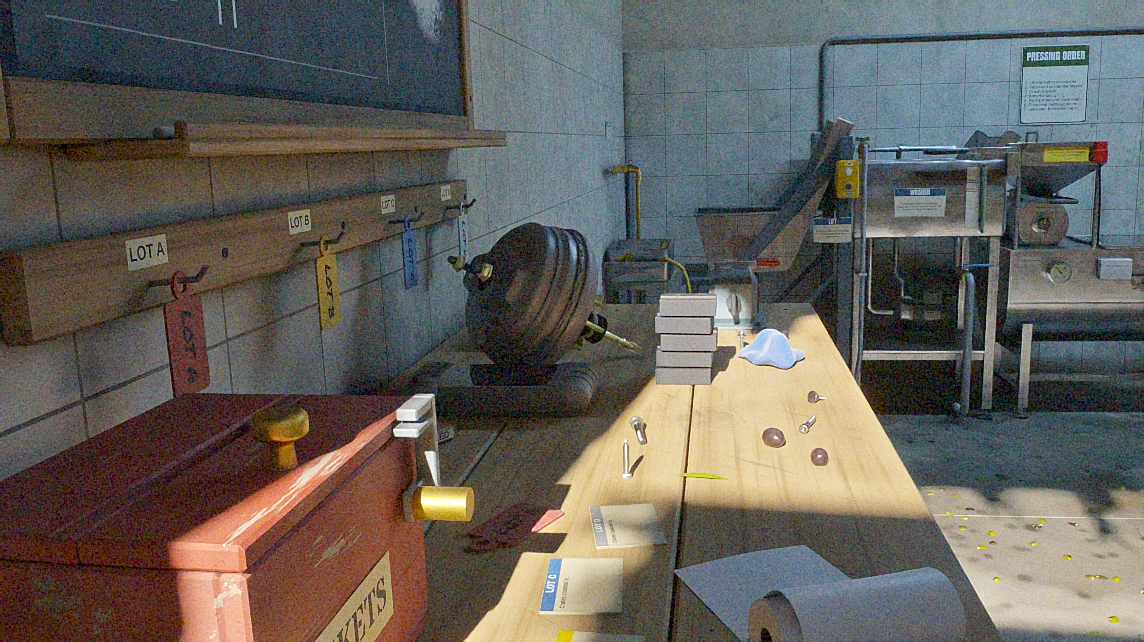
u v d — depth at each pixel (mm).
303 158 993
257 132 698
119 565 372
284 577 399
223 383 829
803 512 756
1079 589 2321
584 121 3122
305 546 420
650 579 649
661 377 1170
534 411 1041
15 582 382
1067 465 3192
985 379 3714
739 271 1578
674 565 676
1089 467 3164
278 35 884
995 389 4116
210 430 515
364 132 913
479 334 1151
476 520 763
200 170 792
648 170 4503
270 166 919
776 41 4300
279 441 437
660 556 685
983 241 3980
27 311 558
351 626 471
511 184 2006
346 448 477
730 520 745
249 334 876
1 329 566
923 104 4253
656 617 596
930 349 3747
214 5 769
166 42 701
